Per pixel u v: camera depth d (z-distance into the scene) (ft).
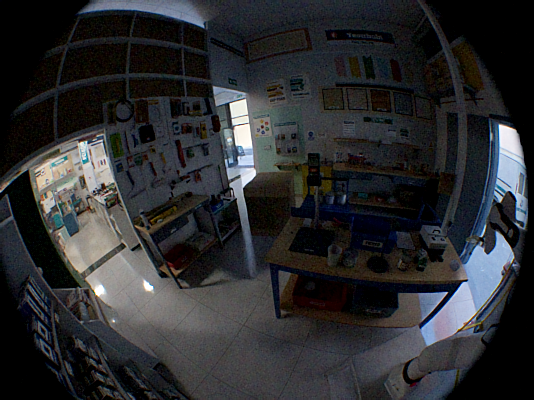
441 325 1.920
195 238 7.506
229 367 2.958
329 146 10.097
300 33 6.822
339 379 2.177
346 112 8.573
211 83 7.456
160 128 5.480
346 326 3.632
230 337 3.886
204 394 2.075
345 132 9.163
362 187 10.221
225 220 9.751
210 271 6.651
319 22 5.739
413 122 6.436
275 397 2.057
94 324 1.458
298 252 3.214
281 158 12.177
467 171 2.950
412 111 6.162
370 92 7.137
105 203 6.868
